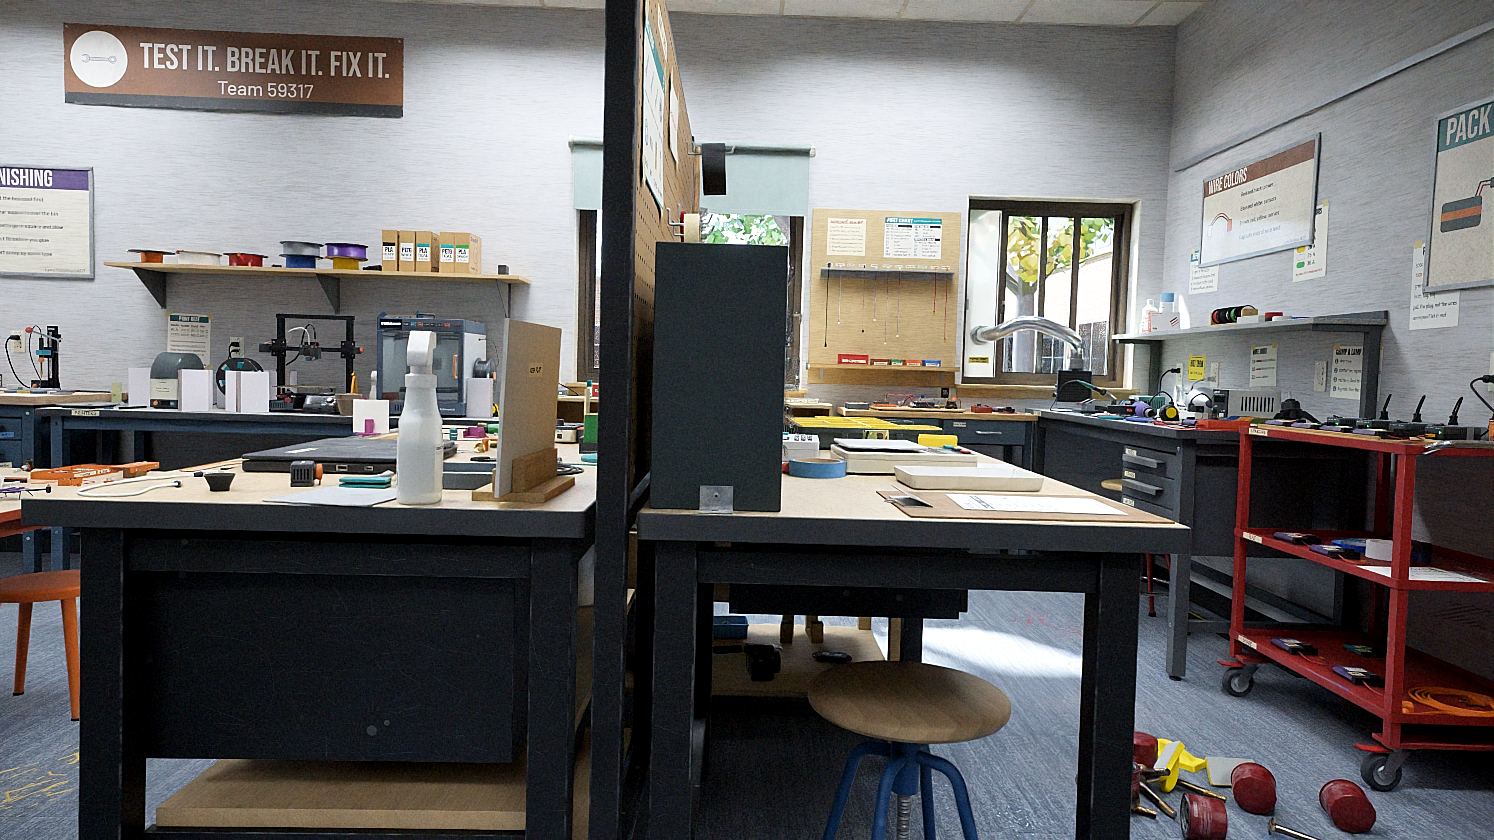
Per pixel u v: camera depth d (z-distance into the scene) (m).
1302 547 3.058
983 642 3.821
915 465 1.575
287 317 4.647
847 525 1.111
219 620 1.200
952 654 3.645
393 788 1.274
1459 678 2.904
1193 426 3.573
